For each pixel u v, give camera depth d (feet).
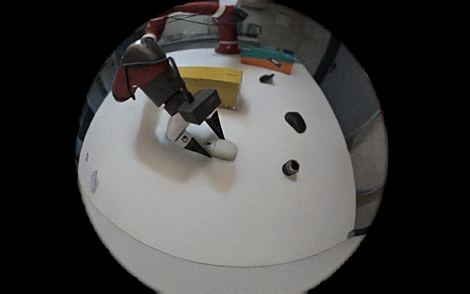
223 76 1.070
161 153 1.097
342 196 0.982
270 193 0.997
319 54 2.709
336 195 0.990
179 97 0.681
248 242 0.810
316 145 1.253
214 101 0.624
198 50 2.377
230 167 1.081
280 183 1.039
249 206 0.943
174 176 1.011
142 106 1.387
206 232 0.830
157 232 0.778
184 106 0.582
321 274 0.302
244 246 0.794
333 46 1.785
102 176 0.899
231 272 0.609
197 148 0.984
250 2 1.691
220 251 0.766
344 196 0.980
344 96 2.449
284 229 0.859
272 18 2.878
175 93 0.674
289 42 4.070
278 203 0.960
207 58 2.083
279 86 1.713
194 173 1.037
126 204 0.834
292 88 1.737
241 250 0.778
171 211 0.877
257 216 0.908
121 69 0.397
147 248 0.643
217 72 1.106
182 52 2.354
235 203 0.948
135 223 0.772
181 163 1.068
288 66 1.789
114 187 0.880
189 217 0.872
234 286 0.417
